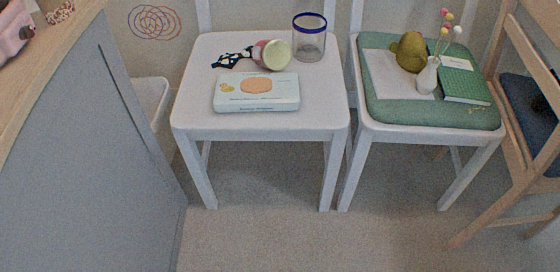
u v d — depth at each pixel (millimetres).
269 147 1227
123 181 574
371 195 1096
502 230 973
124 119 576
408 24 1007
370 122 706
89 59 437
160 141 1046
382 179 1135
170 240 821
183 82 791
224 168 1170
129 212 594
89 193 452
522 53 579
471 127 685
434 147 1219
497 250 926
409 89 740
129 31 1069
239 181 1136
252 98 705
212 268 939
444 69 766
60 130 375
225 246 987
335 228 1024
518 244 928
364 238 999
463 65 781
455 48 859
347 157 965
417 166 1165
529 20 633
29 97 293
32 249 293
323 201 996
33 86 298
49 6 350
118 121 552
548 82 493
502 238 953
